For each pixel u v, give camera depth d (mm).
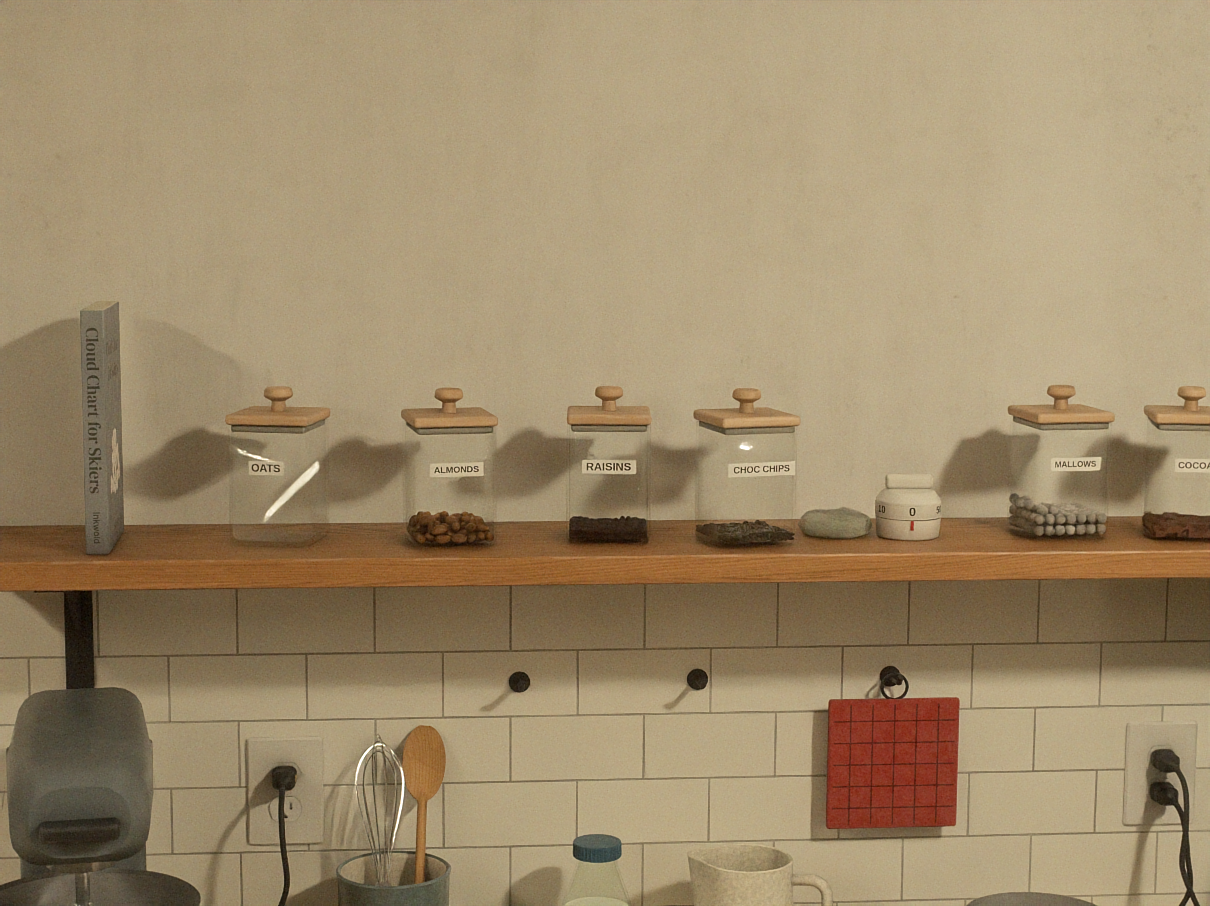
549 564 2185
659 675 2428
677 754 2442
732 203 2377
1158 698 2488
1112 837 2505
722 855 2380
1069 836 2499
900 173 2390
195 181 2319
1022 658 2466
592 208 2363
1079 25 2388
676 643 2425
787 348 2404
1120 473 2459
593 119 2351
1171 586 2472
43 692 2219
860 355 2413
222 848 2407
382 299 2354
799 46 2361
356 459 2374
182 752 2388
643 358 2390
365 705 2401
